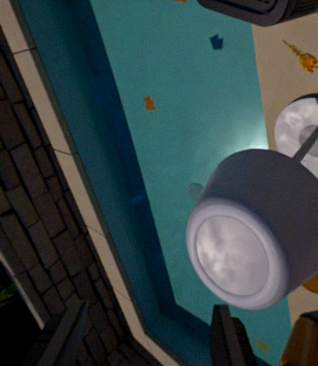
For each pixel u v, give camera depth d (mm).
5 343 4155
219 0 353
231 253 294
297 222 288
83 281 2355
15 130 1897
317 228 305
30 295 2021
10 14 1292
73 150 1518
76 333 112
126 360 2516
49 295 2141
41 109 1525
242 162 354
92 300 2433
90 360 2453
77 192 1694
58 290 2205
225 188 310
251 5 331
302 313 809
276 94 587
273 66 567
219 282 307
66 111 1476
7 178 1882
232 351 107
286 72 554
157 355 1999
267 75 583
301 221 292
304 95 549
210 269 311
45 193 2084
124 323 2721
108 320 2582
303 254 283
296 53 523
